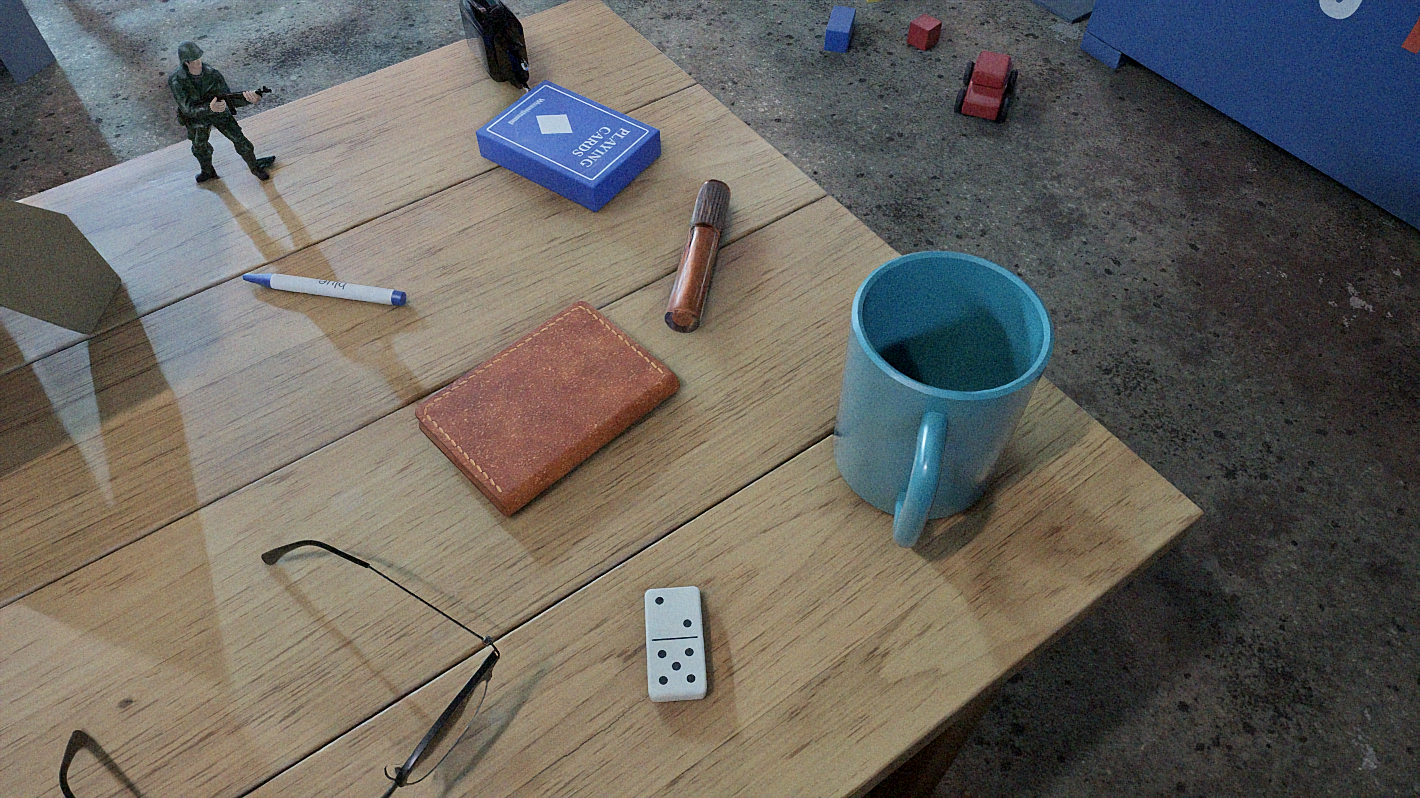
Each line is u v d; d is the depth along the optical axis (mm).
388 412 487
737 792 376
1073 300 1167
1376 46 1144
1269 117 1290
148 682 401
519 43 619
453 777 379
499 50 627
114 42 1477
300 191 586
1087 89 1424
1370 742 848
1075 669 886
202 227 566
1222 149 1343
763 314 528
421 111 634
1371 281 1190
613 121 599
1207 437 1045
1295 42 1218
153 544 440
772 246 560
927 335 458
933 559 438
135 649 409
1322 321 1149
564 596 427
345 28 1505
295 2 1548
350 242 559
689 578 431
